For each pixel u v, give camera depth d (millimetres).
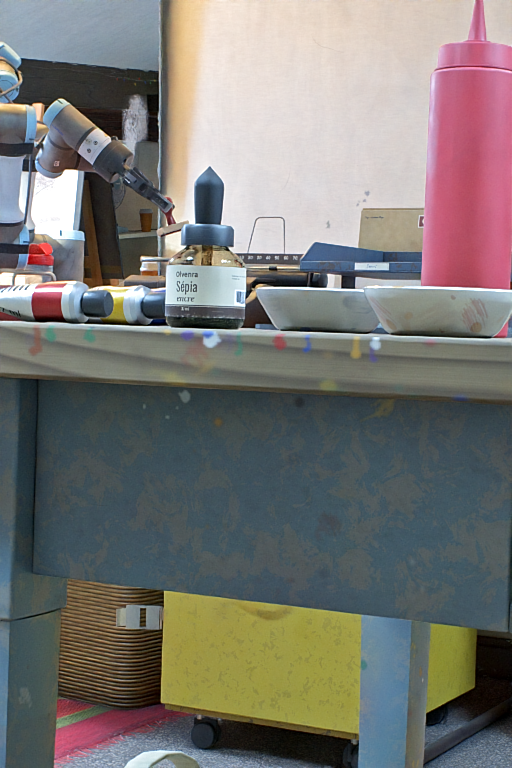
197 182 866
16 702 931
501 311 829
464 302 815
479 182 941
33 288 935
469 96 939
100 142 3168
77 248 3544
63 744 2862
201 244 858
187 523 886
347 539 842
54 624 960
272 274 2996
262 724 2790
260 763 2797
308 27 3742
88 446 914
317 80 3734
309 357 791
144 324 975
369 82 3675
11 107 3065
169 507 891
